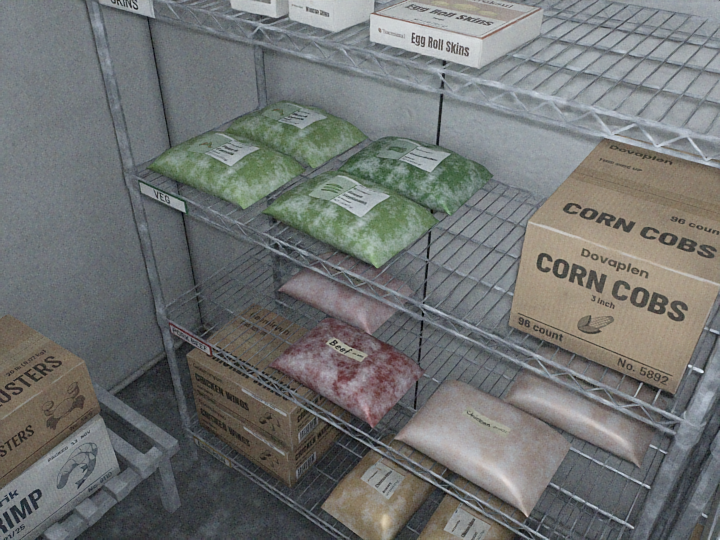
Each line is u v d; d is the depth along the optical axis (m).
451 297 1.734
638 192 1.015
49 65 1.714
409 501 1.689
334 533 1.725
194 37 1.833
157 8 1.865
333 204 1.236
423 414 1.381
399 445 1.811
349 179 1.311
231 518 1.947
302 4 1.001
